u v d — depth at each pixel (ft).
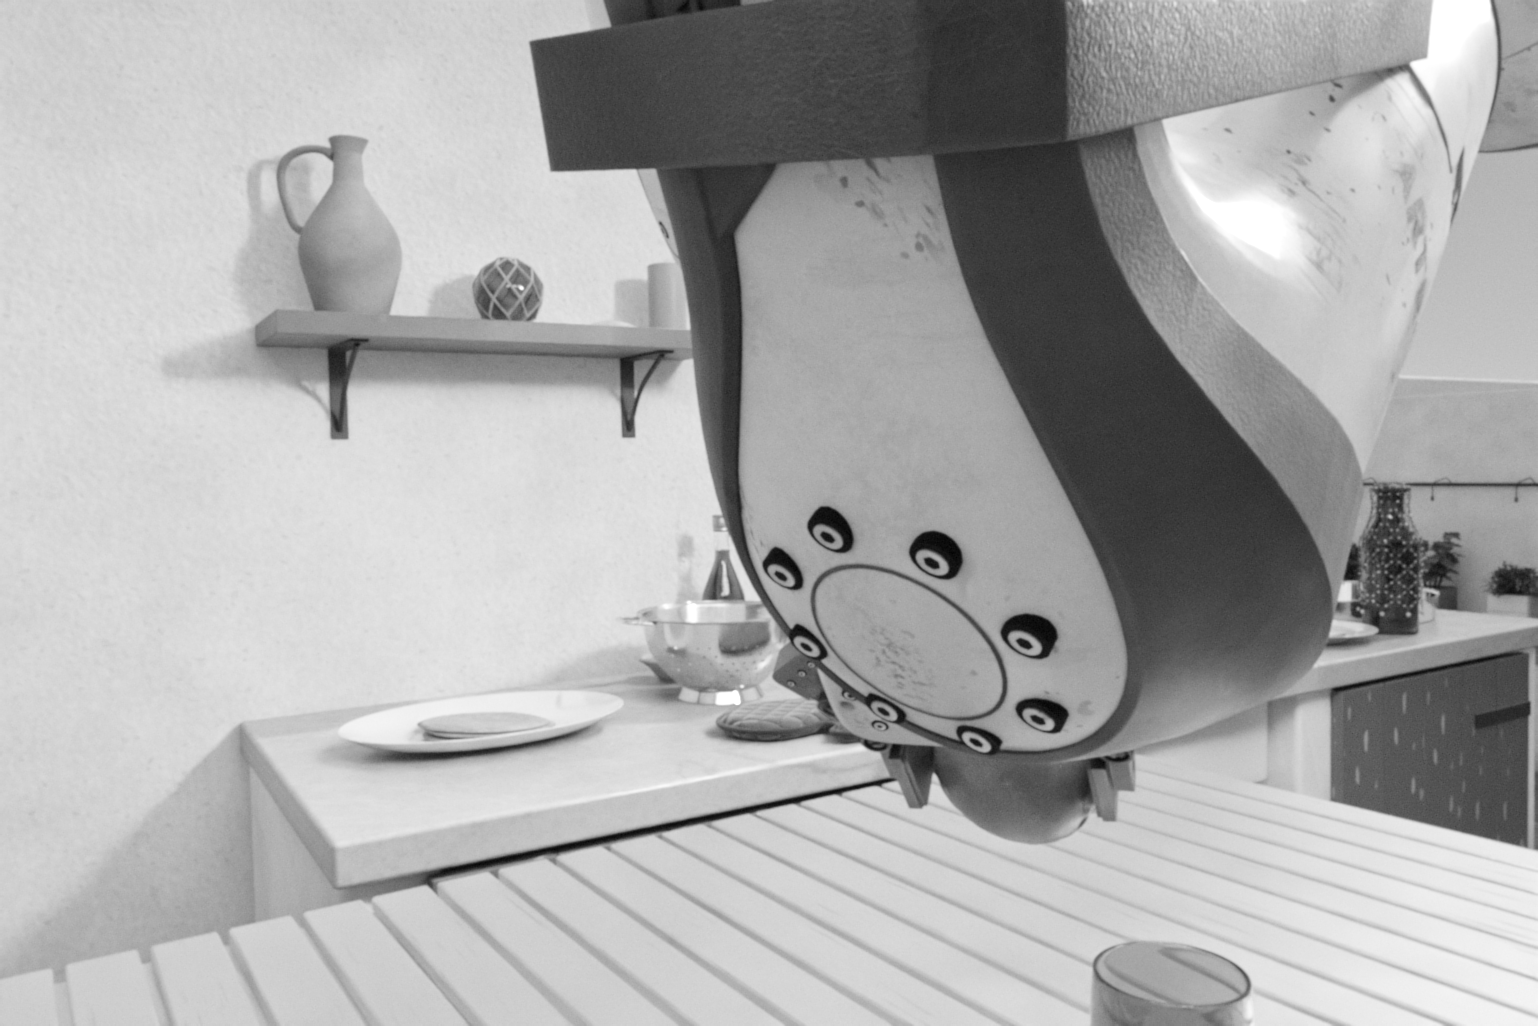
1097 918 2.837
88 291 4.795
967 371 0.443
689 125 0.422
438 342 5.125
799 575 0.552
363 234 4.882
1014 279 0.411
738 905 2.969
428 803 3.797
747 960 2.639
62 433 4.758
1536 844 11.550
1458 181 0.656
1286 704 6.115
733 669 5.153
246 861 5.167
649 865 3.280
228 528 5.096
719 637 5.081
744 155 0.412
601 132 0.458
